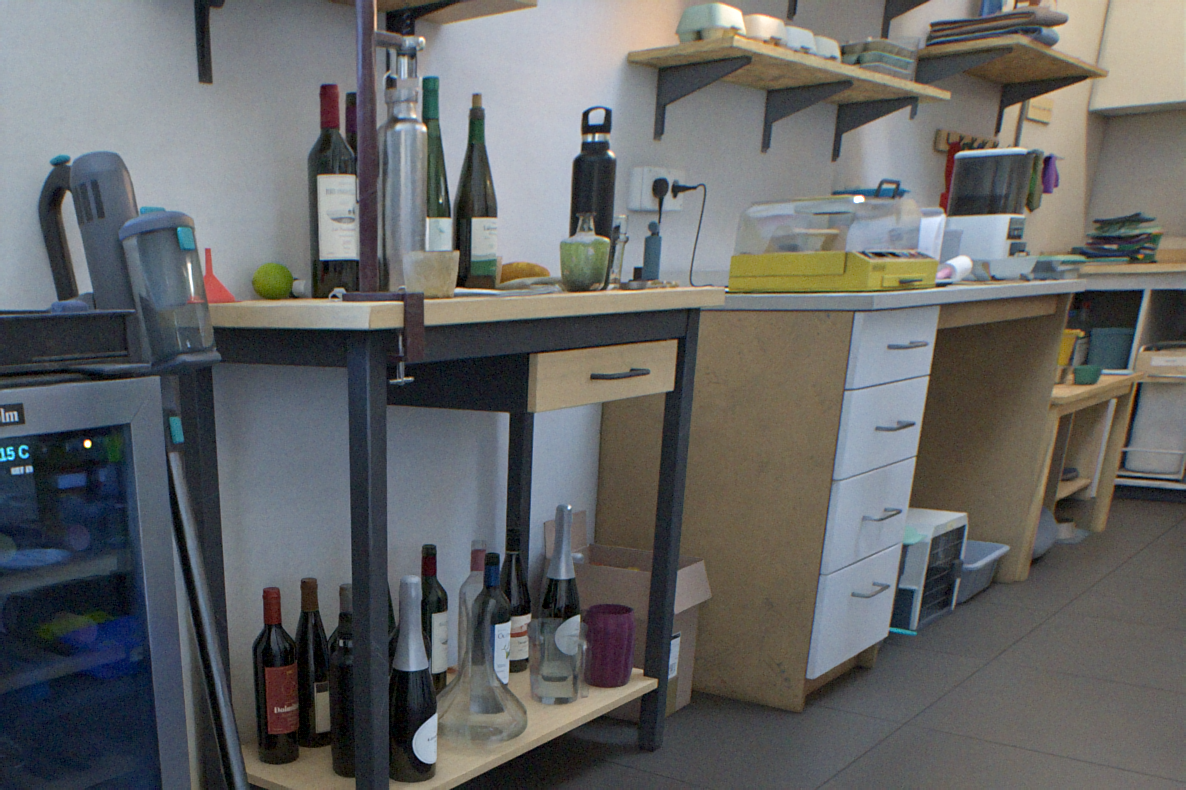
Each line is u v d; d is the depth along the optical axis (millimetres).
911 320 2584
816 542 2588
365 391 1624
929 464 3839
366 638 1762
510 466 2554
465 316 1684
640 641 2623
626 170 2672
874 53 2947
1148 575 3849
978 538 3807
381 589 1744
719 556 2748
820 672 2707
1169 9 4702
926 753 2490
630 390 2122
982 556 3777
